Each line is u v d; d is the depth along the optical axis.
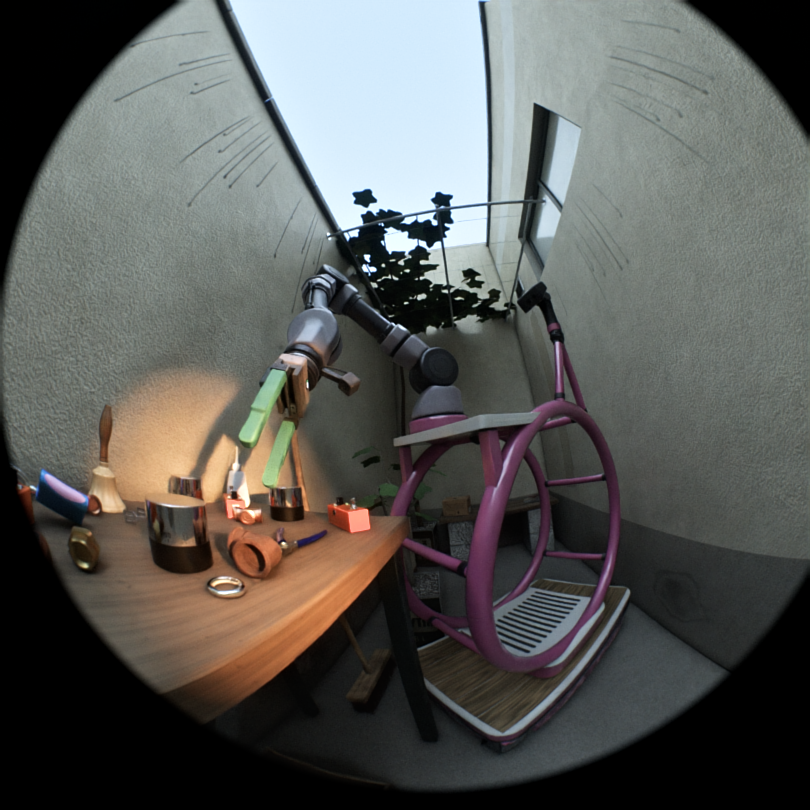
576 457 1.276
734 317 0.263
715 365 0.341
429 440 0.544
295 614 0.089
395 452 1.995
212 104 0.268
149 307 0.277
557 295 1.320
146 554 0.064
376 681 0.288
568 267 1.109
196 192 0.358
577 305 1.105
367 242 1.409
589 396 1.100
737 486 0.213
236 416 0.524
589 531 1.021
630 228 0.580
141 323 0.257
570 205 0.906
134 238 0.207
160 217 0.265
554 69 0.471
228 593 0.079
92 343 0.134
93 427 0.117
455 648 0.421
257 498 0.512
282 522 0.321
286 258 0.846
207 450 0.398
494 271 2.734
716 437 0.324
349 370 1.379
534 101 0.756
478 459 1.999
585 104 0.471
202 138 0.302
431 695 0.219
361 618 0.715
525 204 1.467
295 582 0.134
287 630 0.072
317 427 0.940
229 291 0.542
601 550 0.849
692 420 0.426
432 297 2.033
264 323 0.703
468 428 0.439
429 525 1.706
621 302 0.744
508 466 0.405
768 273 0.138
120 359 0.202
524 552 1.444
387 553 0.273
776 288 0.125
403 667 0.221
